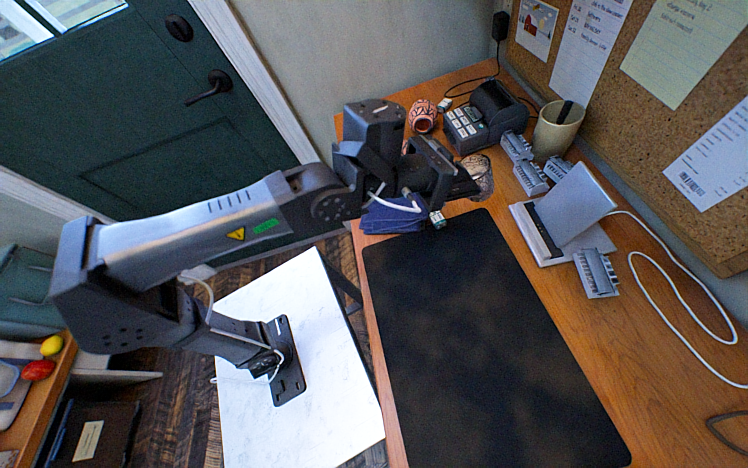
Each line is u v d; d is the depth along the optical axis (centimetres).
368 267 58.0
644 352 39.7
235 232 27.1
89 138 86.8
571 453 36.1
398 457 40.8
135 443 128.7
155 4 63.9
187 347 35.9
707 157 35.2
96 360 118.3
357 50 80.0
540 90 65.1
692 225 39.7
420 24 77.5
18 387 100.4
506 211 56.8
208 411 127.4
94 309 22.8
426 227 59.4
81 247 22.8
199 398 131.8
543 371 41.3
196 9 64.7
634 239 47.7
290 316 64.9
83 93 76.2
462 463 38.4
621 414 37.0
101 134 86.5
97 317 23.6
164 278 26.4
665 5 34.7
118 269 23.0
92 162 93.8
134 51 70.5
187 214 26.5
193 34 69.9
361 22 74.4
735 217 34.2
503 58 80.2
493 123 60.7
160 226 25.4
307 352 59.4
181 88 79.9
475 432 39.7
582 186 43.1
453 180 36.6
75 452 105.3
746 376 35.8
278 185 28.6
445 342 46.8
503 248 52.6
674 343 39.3
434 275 53.4
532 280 48.6
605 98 47.7
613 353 40.5
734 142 32.0
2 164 88.4
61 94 75.3
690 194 38.5
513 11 66.2
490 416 40.2
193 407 130.3
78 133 84.9
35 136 83.2
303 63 80.2
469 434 39.8
